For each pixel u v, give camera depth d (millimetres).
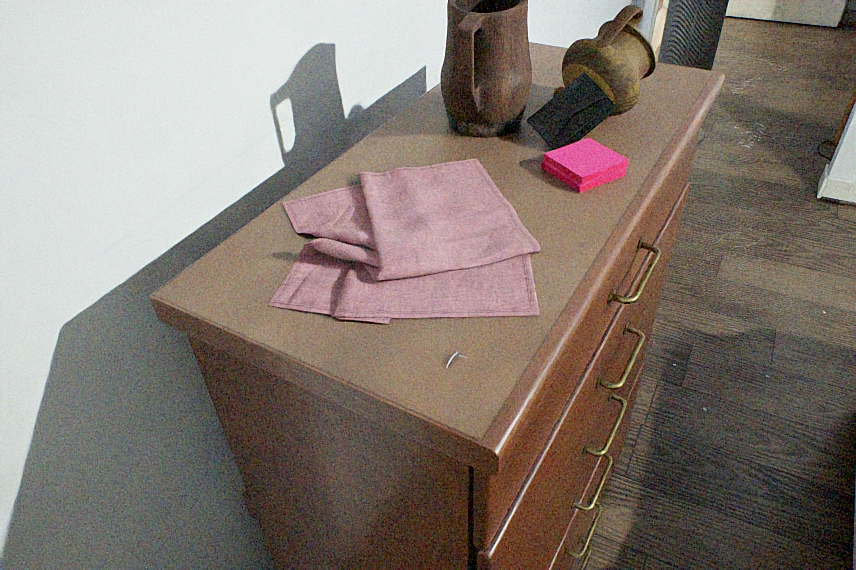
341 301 659
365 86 1184
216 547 1151
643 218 792
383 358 607
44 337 727
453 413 554
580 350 778
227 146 906
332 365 602
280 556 1021
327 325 644
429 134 950
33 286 698
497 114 903
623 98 903
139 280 828
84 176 718
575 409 843
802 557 1542
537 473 746
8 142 633
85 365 788
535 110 998
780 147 3045
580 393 839
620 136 924
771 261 2399
